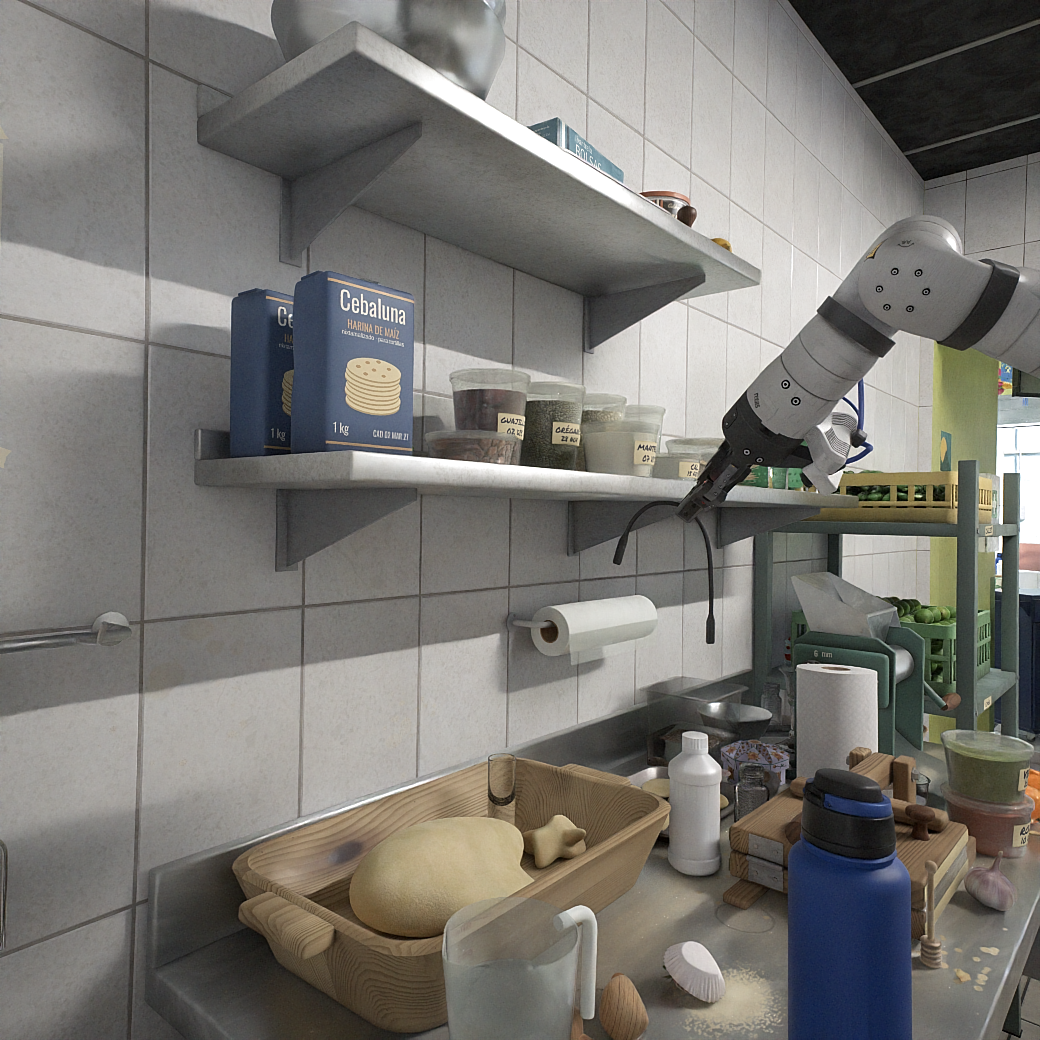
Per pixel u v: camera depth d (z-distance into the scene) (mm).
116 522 817
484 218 1072
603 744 1469
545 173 930
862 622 1405
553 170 922
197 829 889
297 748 986
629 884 995
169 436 858
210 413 894
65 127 780
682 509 863
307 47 829
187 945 857
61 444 777
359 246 1053
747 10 1961
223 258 905
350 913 911
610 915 949
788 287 2195
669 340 1692
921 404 3269
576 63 1423
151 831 849
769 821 1050
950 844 994
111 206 812
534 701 1349
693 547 1786
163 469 853
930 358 3251
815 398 707
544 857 1026
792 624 2021
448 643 1188
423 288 1142
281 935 718
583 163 958
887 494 1941
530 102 1324
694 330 1778
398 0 790
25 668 756
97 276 802
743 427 756
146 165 840
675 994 798
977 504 1723
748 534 1830
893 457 3004
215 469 843
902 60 2433
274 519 957
